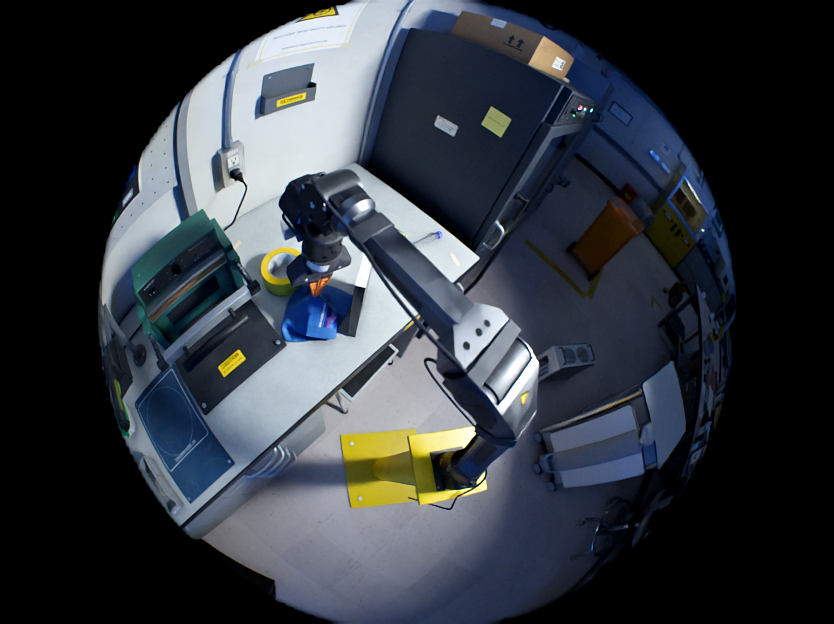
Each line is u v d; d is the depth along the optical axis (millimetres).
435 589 1040
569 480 1220
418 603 958
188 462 437
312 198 305
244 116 525
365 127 930
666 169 3068
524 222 2679
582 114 689
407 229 930
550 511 1419
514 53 533
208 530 741
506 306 2089
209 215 683
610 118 3379
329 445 1358
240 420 539
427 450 619
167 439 437
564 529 1358
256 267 726
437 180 943
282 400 592
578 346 1713
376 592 967
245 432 530
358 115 860
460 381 278
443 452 621
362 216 309
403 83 752
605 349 2188
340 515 1188
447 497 573
